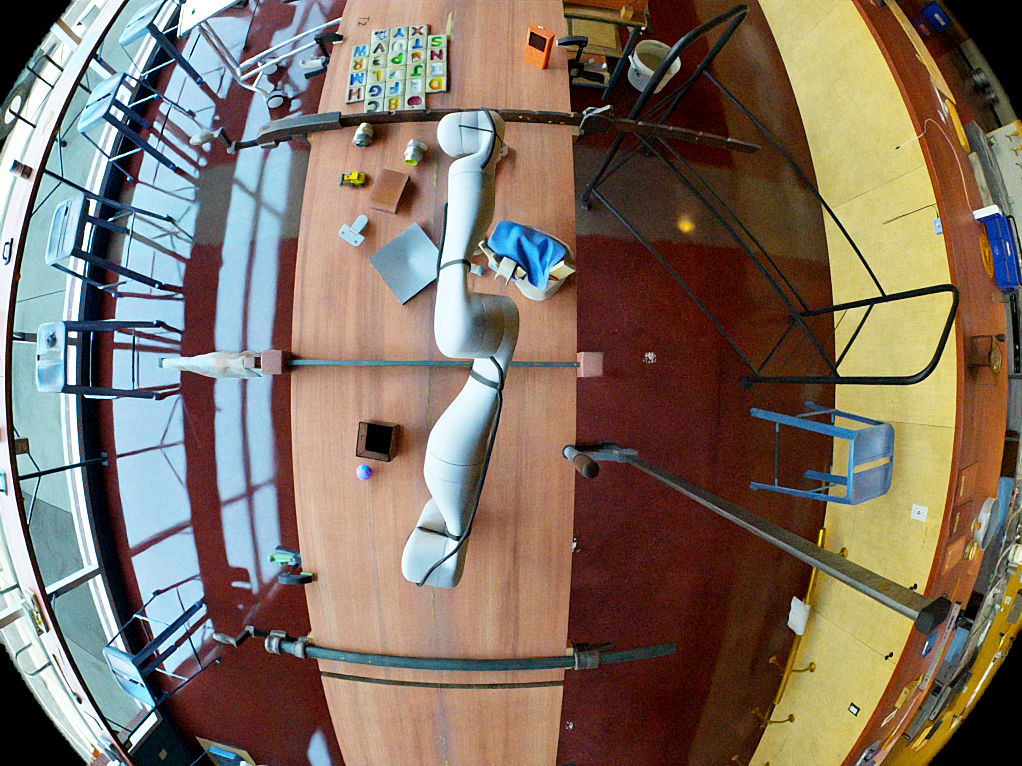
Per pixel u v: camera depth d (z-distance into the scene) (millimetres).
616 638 2173
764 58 2263
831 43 1696
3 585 1787
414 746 1055
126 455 2014
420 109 1019
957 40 2511
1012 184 1329
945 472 1314
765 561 2227
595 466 858
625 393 2179
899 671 1161
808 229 2256
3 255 898
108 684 1932
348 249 1057
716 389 2208
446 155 1072
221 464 2059
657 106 1463
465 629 1068
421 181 1068
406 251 1047
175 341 2044
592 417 2169
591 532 2167
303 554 1045
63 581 1415
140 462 2021
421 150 1035
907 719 1188
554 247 972
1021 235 1405
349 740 1043
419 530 794
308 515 1047
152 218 2031
